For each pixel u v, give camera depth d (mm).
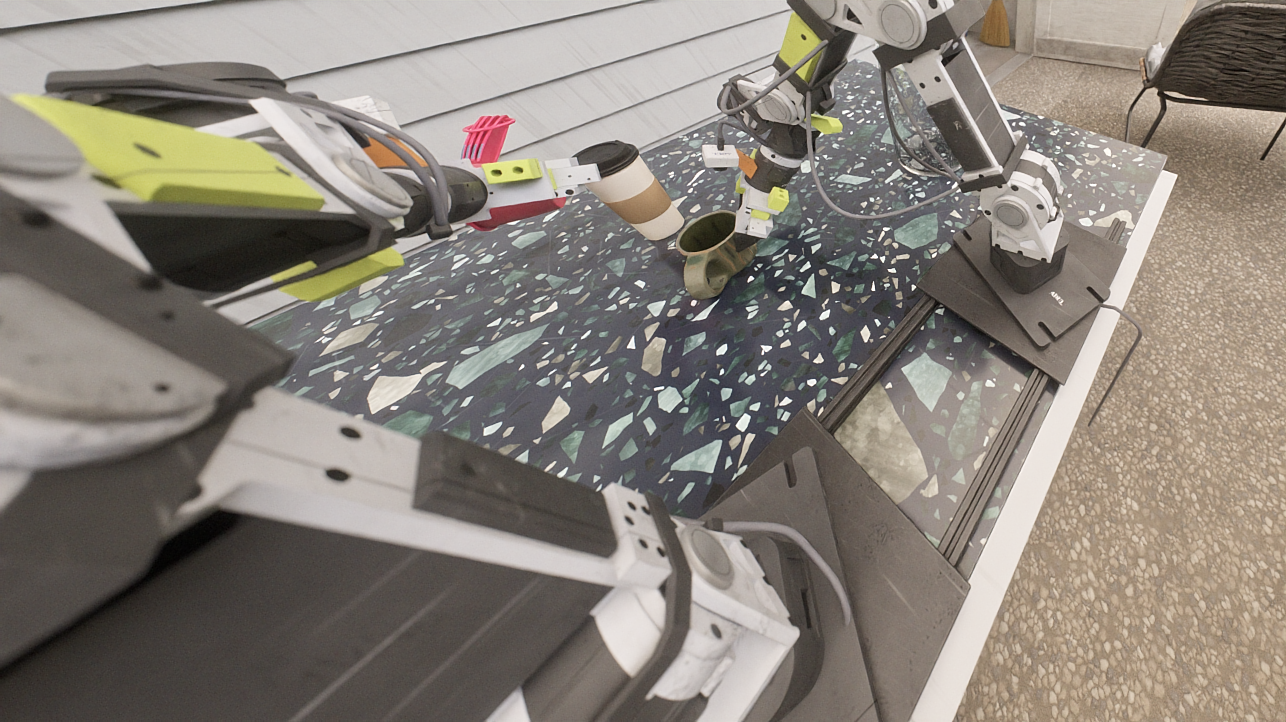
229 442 93
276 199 160
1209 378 1075
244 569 94
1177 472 912
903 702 249
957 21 300
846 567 299
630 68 942
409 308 527
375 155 299
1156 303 1263
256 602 96
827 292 526
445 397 433
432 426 409
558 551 145
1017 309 459
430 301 534
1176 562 794
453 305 528
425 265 586
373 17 634
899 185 702
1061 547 817
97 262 87
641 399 424
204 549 90
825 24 329
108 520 70
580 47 852
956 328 479
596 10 858
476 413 418
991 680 686
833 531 311
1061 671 691
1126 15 2489
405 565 115
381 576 111
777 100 430
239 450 93
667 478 367
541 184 373
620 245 606
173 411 81
